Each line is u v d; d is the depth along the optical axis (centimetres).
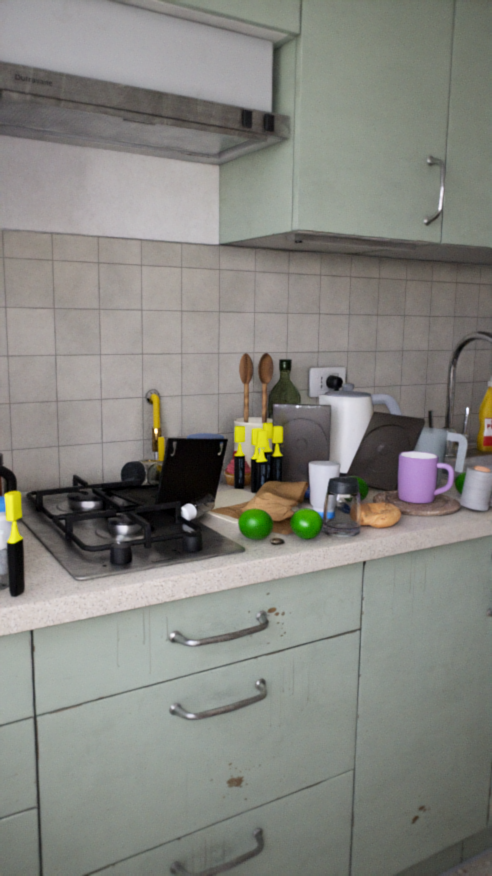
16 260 143.3
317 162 138.6
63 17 115.4
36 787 103.6
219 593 112.5
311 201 139.3
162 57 124.8
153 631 107.4
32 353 147.7
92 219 150.7
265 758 122.6
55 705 101.0
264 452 162.2
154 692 109.1
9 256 142.5
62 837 104.8
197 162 160.5
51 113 125.4
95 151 148.8
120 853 110.4
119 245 153.7
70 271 149.1
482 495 141.8
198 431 170.6
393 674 135.9
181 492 133.6
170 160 157.5
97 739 105.3
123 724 107.2
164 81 125.6
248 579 111.2
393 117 146.4
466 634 145.2
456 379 213.0
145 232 157.1
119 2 120.1
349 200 143.9
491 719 153.9
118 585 100.5
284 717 123.4
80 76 116.3
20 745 99.2
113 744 106.8
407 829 145.1
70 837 105.5
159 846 114.2
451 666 144.3
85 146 147.0
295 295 178.9
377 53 142.0
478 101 157.7
